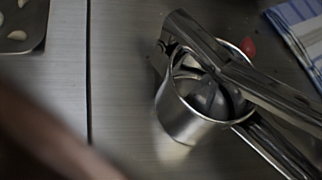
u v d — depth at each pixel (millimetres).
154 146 314
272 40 437
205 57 267
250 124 288
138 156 305
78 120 306
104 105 322
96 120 311
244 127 287
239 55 310
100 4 386
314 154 360
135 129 318
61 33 350
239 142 341
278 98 222
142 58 362
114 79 339
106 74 340
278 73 408
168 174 304
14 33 367
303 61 421
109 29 370
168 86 283
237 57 314
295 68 423
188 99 336
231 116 335
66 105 311
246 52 382
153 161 306
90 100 321
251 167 330
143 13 396
